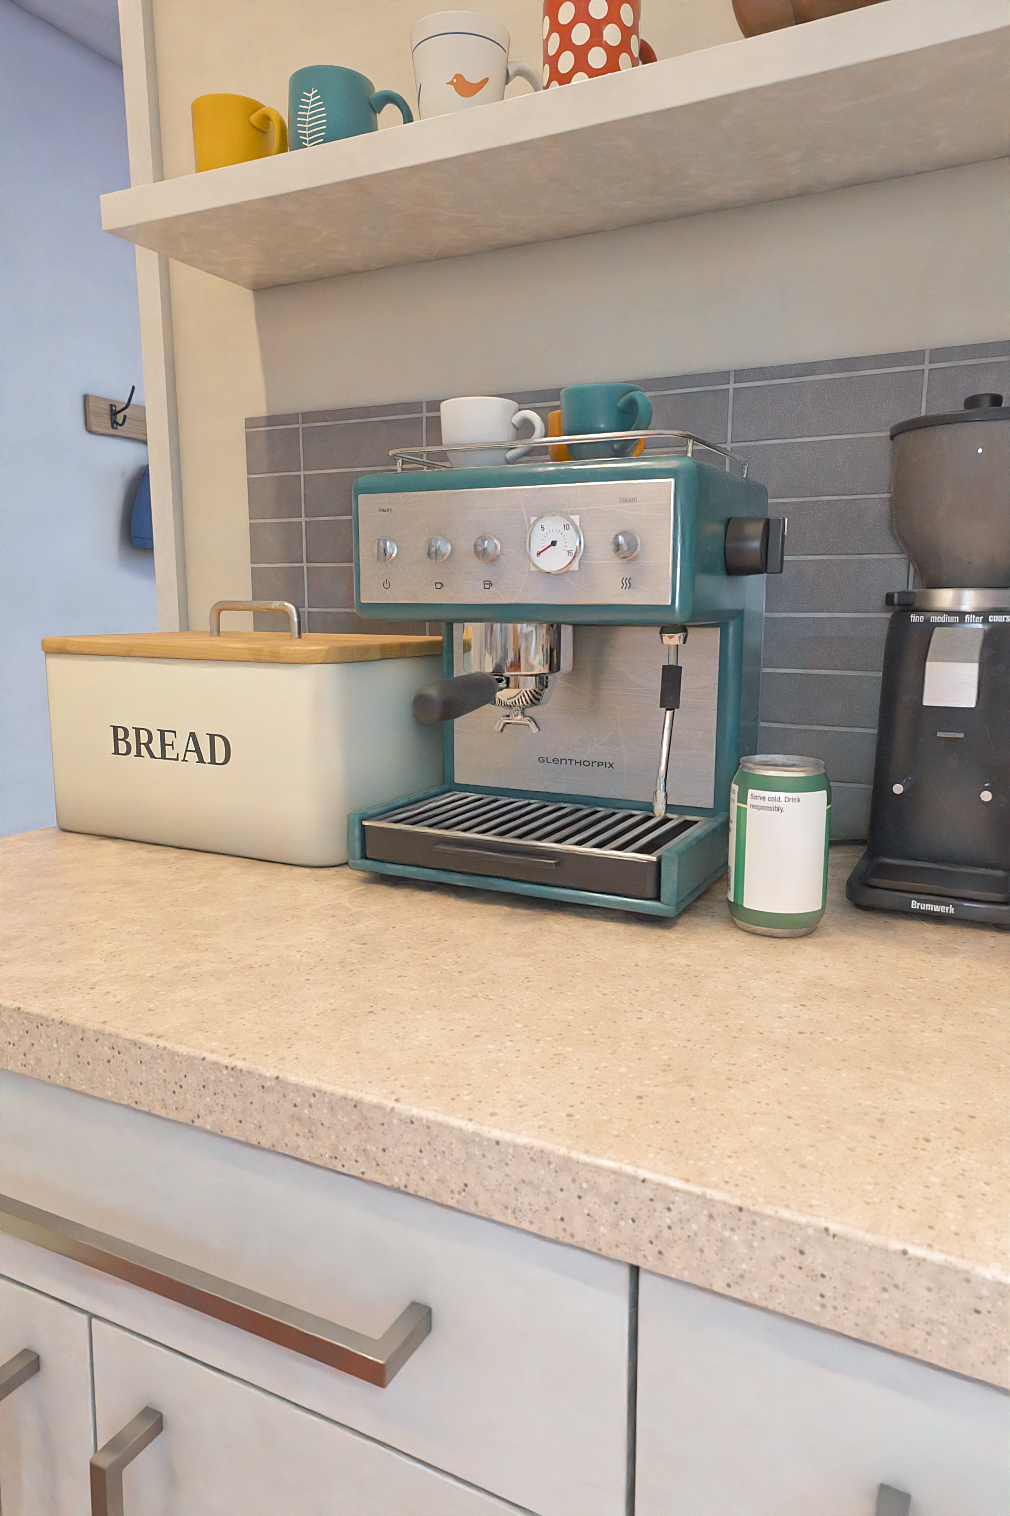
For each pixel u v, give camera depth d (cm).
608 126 76.7
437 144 82.3
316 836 84.0
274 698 83.5
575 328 100.9
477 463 78.2
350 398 113.8
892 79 70.3
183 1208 56.5
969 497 86.5
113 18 235.5
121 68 256.8
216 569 126.1
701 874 73.1
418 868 77.3
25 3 230.7
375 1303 51.0
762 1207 38.4
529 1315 46.8
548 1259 45.9
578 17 80.9
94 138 250.9
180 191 94.5
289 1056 50.2
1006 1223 37.4
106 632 263.3
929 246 86.1
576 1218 42.0
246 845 87.1
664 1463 44.6
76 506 252.7
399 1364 47.1
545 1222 42.7
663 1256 40.4
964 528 87.0
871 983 59.9
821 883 67.4
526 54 99.5
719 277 94.0
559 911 73.1
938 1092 47.0
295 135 93.9
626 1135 43.0
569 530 68.5
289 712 82.9
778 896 66.7
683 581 65.9
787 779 65.8
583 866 70.8
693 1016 55.1
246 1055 50.3
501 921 70.9
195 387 123.5
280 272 111.1
